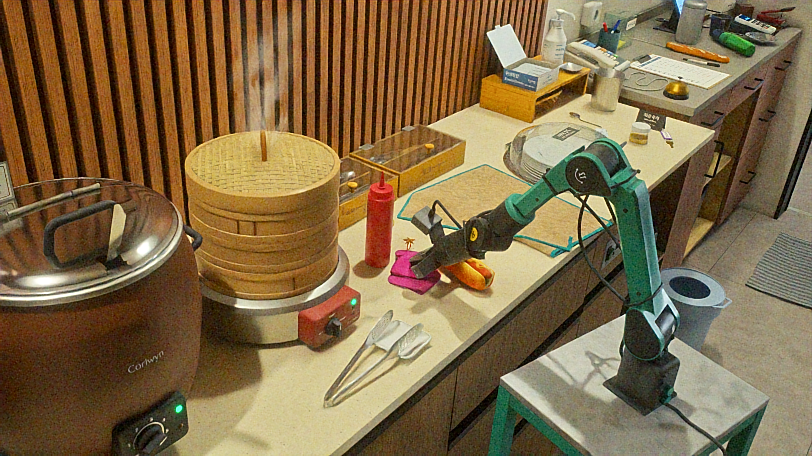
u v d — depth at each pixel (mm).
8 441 979
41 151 1270
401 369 1272
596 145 1167
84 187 1054
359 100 1912
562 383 1276
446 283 1504
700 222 3460
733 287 3193
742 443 1318
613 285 2114
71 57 1254
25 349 887
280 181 1200
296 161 1255
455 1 2099
